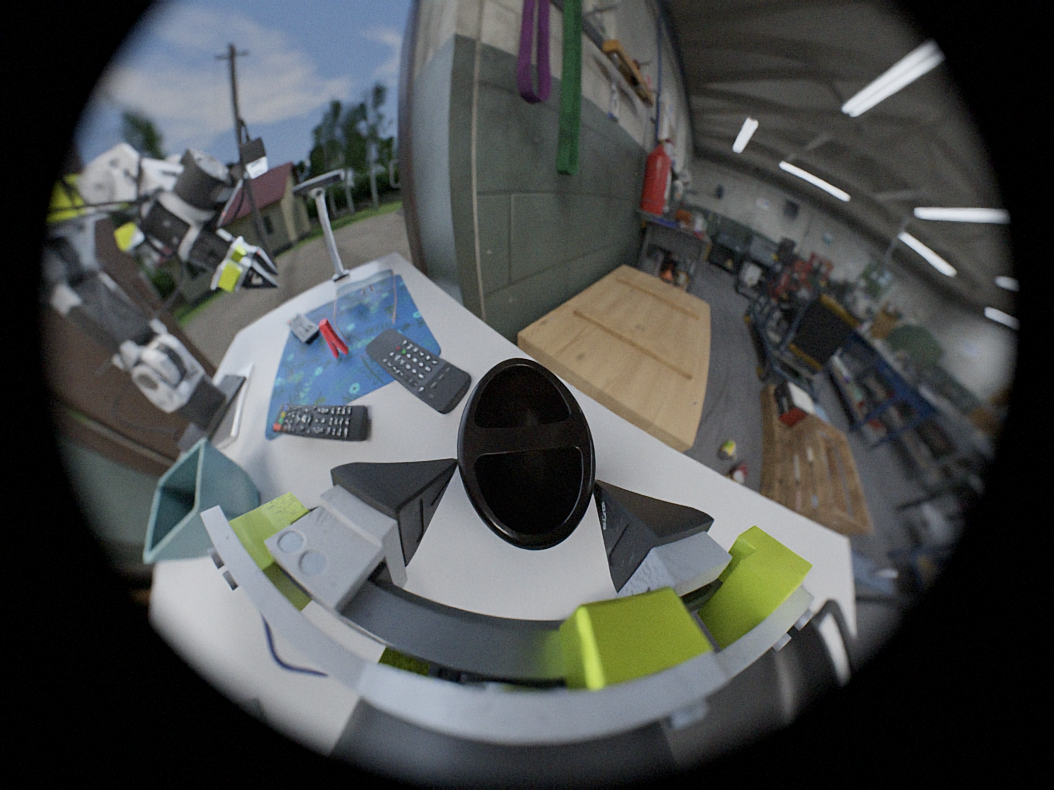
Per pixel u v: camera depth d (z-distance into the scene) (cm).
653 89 56.5
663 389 42.7
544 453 15.5
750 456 54.0
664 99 71.6
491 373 11.8
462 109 22.2
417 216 47.1
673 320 67.1
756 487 37.3
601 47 24.3
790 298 98.7
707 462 62.5
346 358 23.0
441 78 17.6
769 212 208.5
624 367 49.3
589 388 46.7
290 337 23.9
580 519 5.4
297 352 21.4
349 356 23.4
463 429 8.8
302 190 25.3
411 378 20.0
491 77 20.4
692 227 146.0
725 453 59.1
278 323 26.7
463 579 5.8
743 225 278.7
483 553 8.1
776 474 31.2
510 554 8.3
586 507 5.8
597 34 19.9
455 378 20.8
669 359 48.2
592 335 59.5
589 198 63.2
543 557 8.1
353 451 13.1
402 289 39.8
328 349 23.6
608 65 31.5
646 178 85.3
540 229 53.2
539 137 36.5
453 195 31.6
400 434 16.3
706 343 56.2
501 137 30.9
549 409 13.4
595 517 10.9
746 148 178.8
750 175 205.9
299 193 25.2
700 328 63.3
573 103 28.5
